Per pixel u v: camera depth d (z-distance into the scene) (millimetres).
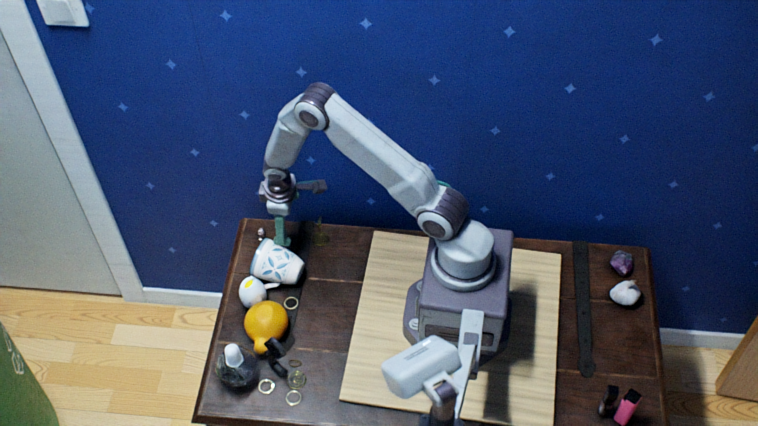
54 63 1773
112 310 2477
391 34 1624
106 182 2074
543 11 1548
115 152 1981
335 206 2060
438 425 1142
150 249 2287
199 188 2057
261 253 1869
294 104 1524
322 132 1859
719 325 2305
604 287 1909
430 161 1898
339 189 2007
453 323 1662
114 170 2035
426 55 1657
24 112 1906
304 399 1755
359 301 1883
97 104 1859
